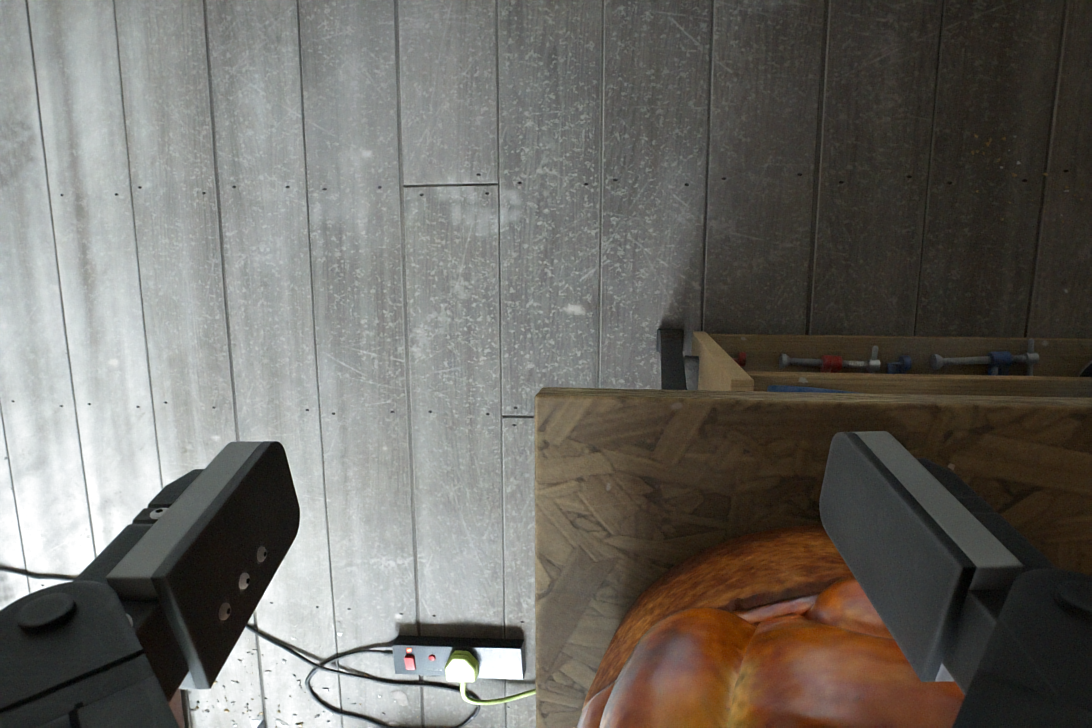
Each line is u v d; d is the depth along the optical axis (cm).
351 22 96.6
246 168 102.4
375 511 109.8
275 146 101.2
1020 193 89.7
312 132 100.1
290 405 108.4
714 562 21.4
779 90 91.2
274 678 118.2
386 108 98.2
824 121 91.2
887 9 87.8
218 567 8.9
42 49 103.1
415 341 103.9
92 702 5.9
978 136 89.1
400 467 107.9
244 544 9.6
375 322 104.2
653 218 96.2
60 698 5.9
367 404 106.7
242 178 102.7
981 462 22.5
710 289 97.1
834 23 88.9
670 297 97.9
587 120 95.0
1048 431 22.0
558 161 96.5
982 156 89.5
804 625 14.9
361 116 98.8
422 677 114.8
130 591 7.7
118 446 113.8
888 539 9.2
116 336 110.2
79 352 111.6
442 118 97.5
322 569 113.0
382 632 113.8
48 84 104.0
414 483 108.2
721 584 19.4
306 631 115.6
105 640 6.6
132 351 110.3
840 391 57.9
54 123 105.0
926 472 9.4
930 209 91.5
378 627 113.7
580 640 25.5
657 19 91.5
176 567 7.9
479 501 107.2
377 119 98.6
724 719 13.6
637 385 100.8
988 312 92.9
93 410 113.2
